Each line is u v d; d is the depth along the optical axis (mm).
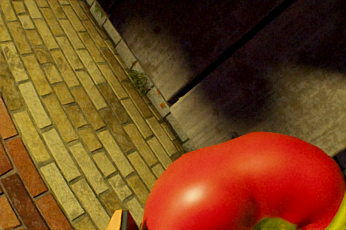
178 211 75
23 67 1014
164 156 1282
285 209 77
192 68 204
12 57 997
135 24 221
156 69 222
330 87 152
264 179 74
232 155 80
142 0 211
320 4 141
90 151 1037
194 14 190
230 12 175
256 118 186
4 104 879
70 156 969
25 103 947
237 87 188
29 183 804
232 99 192
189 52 201
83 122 1084
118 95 1298
